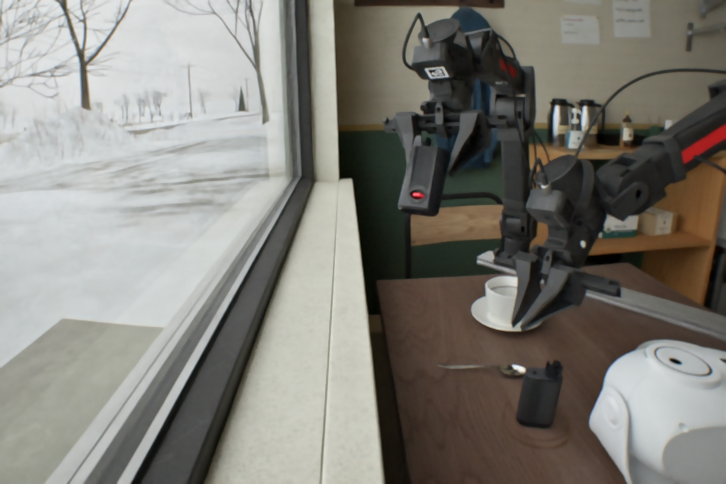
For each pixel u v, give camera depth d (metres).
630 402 0.342
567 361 0.556
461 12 1.602
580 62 1.702
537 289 0.456
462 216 1.342
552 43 1.694
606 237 1.570
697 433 0.298
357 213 1.887
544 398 0.424
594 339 0.601
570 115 1.751
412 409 0.498
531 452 0.400
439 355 0.617
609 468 0.366
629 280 0.794
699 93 1.688
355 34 1.738
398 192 1.860
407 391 0.536
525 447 0.408
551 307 0.425
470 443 0.426
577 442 0.403
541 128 1.771
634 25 1.646
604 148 1.538
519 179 0.812
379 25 1.725
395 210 1.876
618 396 0.349
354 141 1.826
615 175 0.453
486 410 0.479
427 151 0.460
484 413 0.474
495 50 0.607
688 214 1.545
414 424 0.470
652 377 0.335
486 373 0.557
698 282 1.489
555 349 0.591
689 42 1.642
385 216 1.884
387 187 1.858
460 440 0.433
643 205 0.439
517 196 0.830
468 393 0.518
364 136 1.820
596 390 0.483
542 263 0.448
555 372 0.416
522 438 0.422
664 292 0.722
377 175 1.850
